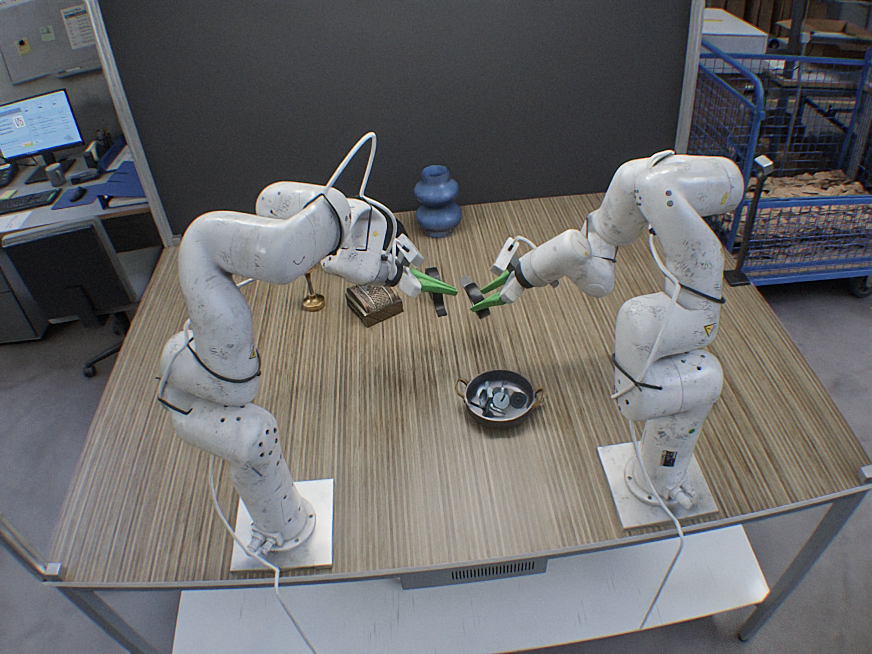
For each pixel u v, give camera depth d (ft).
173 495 3.884
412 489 3.818
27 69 8.804
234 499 3.840
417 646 4.975
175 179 5.906
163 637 5.828
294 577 3.406
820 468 3.595
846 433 3.772
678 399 2.933
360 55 5.297
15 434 8.177
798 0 8.317
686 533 3.550
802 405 4.010
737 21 9.109
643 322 2.771
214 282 2.620
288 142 5.782
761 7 14.237
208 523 3.707
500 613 5.150
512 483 3.791
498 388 4.364
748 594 4.974
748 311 4.816
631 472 3.672
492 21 5.181
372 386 4.529
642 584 5.209
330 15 5.035
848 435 3.757
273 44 5.151
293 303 5.365
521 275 4.055
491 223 6.102
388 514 3.690
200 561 3.498
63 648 5.682
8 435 8.167
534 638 4.942
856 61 8.330
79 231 6.796
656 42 5.370
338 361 4.760
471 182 6.235
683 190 2.676
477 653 4.886
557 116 5.824
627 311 2.848
